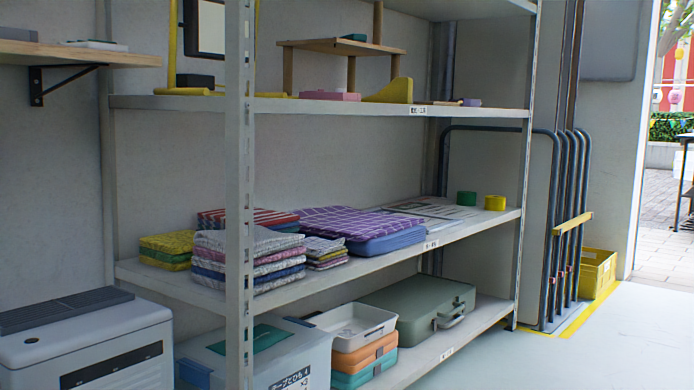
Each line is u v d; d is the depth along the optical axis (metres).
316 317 1.633
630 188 2.958
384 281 2.311
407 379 1.605
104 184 1.263
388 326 1.632
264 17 1.617
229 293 1.046
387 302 1.969
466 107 1.710
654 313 2.535
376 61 2.087
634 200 3.004
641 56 2.864
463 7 2.009
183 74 1.231
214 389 1.209
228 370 1.071
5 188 1.117
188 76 1.228
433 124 2.424
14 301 1.155
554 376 1.897
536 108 2.236
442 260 2.550
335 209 1.729
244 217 1.020
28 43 0.856
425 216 1.956
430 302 1.982
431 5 1.989
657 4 2.894
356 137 2.041
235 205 1.011
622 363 2.012
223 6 1.176
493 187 2.373
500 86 2.315
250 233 1.037
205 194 1.519
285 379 1.288
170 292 1.164
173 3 1.110
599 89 2.998
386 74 2.150
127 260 1.323
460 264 2.498
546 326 2.328
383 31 2.101
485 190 2.396
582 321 2.407
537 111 2.235
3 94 1.095
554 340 2.200
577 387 1.825
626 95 2.924
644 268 3.287
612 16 2.914
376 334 1.589
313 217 1.613
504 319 2.408
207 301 1.095
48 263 1.202
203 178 1.507
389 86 1.479
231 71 0.982
